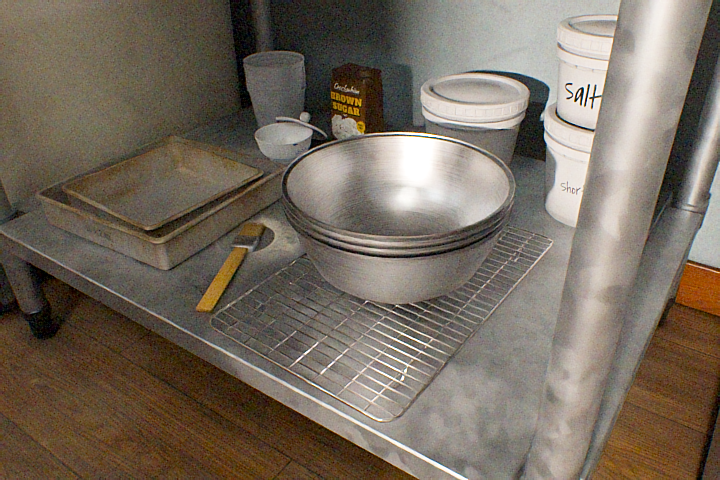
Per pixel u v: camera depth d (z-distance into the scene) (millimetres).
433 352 654
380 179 792
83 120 1080
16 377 964
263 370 633
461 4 1092
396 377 601
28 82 980
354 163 779
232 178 967
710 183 897
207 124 1239
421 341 643
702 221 931
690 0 274
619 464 813
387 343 667
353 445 844
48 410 905
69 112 1054
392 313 711
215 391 934
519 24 1049
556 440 441
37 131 1017
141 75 1150
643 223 341
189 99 1263
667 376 950
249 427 873
